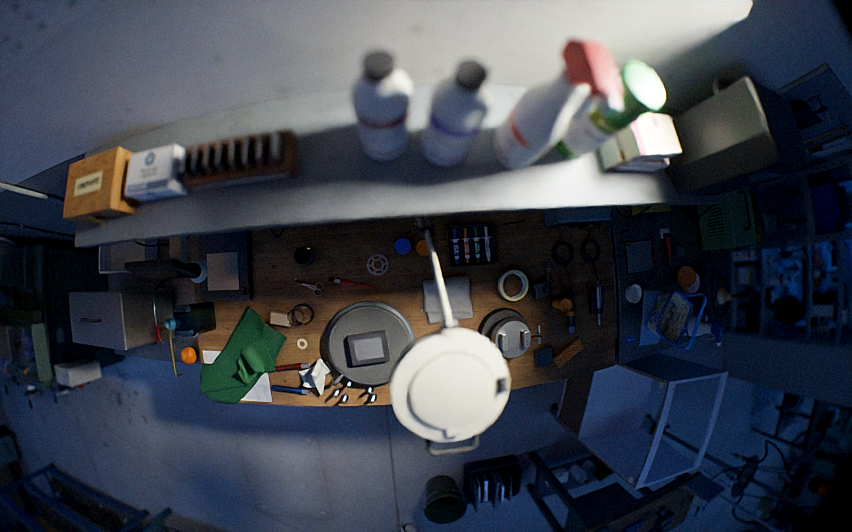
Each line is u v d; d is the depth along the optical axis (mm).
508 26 325
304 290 949
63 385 1111
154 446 1652
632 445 1133
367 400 916
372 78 273
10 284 885
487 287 953
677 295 855
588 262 963
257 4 259
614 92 211
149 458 1637
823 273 801
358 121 353
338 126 459
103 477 1581
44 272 1081
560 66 404
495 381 438
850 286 583
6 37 117
